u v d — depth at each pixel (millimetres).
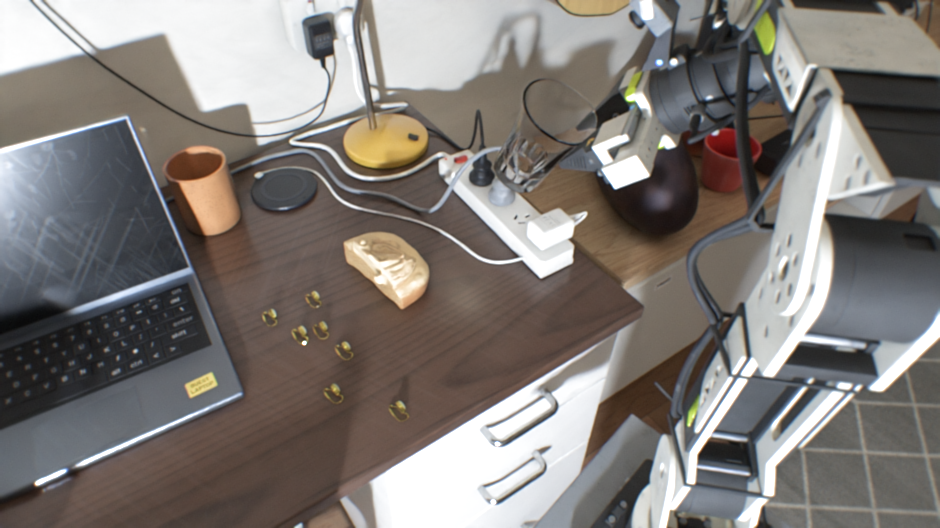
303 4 917
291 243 887
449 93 1219
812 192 287
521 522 1117
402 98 1162
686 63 520
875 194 263
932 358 1653
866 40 329
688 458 460
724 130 1335
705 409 414
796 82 320
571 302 812
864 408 1551
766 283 331
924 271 277
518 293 823
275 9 934
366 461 661
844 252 282
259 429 687
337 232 903
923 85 300
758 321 351
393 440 678
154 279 809
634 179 516
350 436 681
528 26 1232
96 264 767
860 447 1479
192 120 931
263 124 1033
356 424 691
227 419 695
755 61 480
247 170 1002
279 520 618
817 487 1411
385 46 1077
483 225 913
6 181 686
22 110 825
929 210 308
